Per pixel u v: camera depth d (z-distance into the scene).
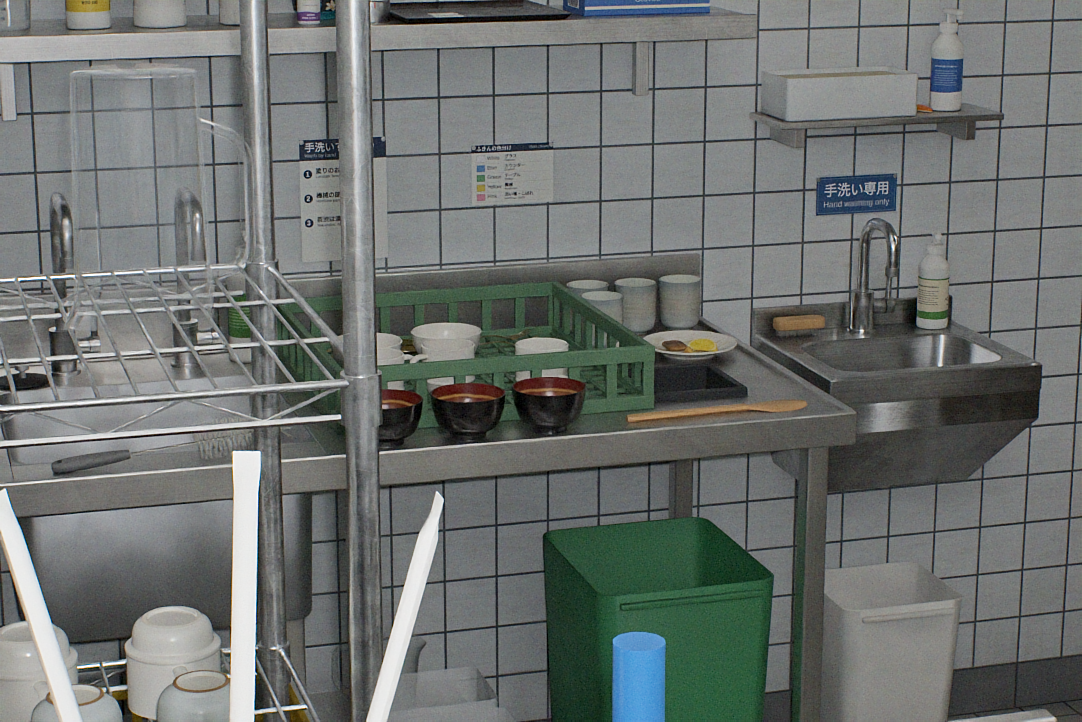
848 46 4.033
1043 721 1.002
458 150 3.870
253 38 1.968
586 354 3.408
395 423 3.224
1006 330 4.266
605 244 3.989
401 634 0.717
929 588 4.192
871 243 4.140
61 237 3.420
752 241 4.070
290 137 3.780
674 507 4.068
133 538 3.250
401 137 3.835
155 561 3.269
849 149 4.082
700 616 3.544
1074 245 4.265
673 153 3.985
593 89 3.914
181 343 3.704
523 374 3.465
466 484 4.022
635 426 3.367
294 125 3.777
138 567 3.264
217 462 3.187
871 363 4.082
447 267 3.915
